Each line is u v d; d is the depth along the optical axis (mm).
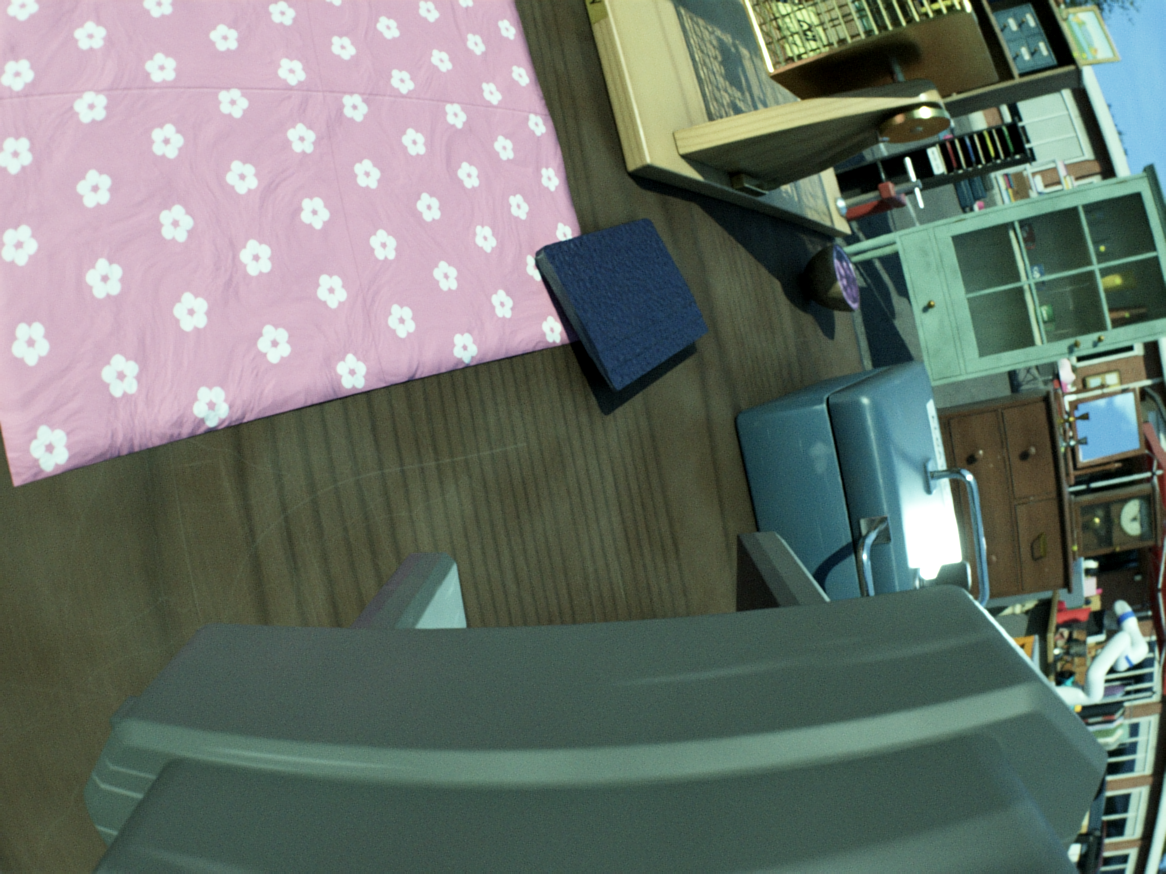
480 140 307
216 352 200
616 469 344
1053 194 2443
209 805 51
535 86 346
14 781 122
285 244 224
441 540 258
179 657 72
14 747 125
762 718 59
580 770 56
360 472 236
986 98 2682
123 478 171
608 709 63
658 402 381
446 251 282
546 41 362
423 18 290
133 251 180
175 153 193
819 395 414
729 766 56
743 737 57
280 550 207
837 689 61
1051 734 55
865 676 63
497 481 284
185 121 196
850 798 50
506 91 326
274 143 224
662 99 416
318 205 237
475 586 266
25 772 126
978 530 447
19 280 150
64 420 158
